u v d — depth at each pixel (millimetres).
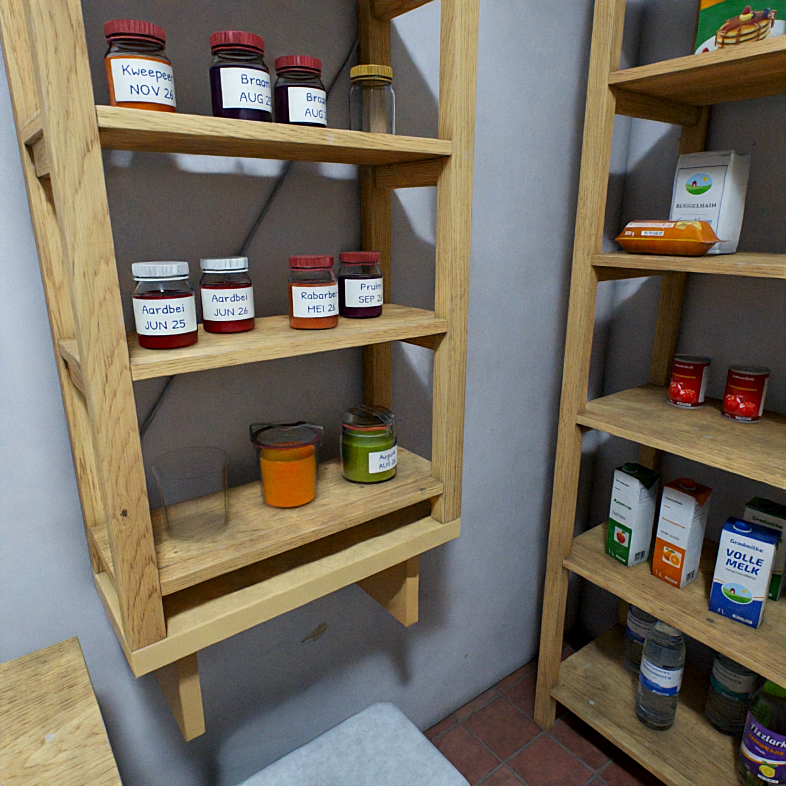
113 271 608
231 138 656
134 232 834
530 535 1617
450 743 1494
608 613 1794
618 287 1576
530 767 1429
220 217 903
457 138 841
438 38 1067
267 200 942
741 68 969
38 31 526
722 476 1442
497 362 1369
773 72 997
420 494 965
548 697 1495
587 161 1144
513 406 1442
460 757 1455
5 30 670
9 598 845
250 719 1167
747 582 1129
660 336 1468
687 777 1250
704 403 1345
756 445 1098
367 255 897
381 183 1001
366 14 940
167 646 746
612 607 1778
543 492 1607
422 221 1141
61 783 625
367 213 1032
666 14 1358
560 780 1395
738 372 1203
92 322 607
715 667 1345
